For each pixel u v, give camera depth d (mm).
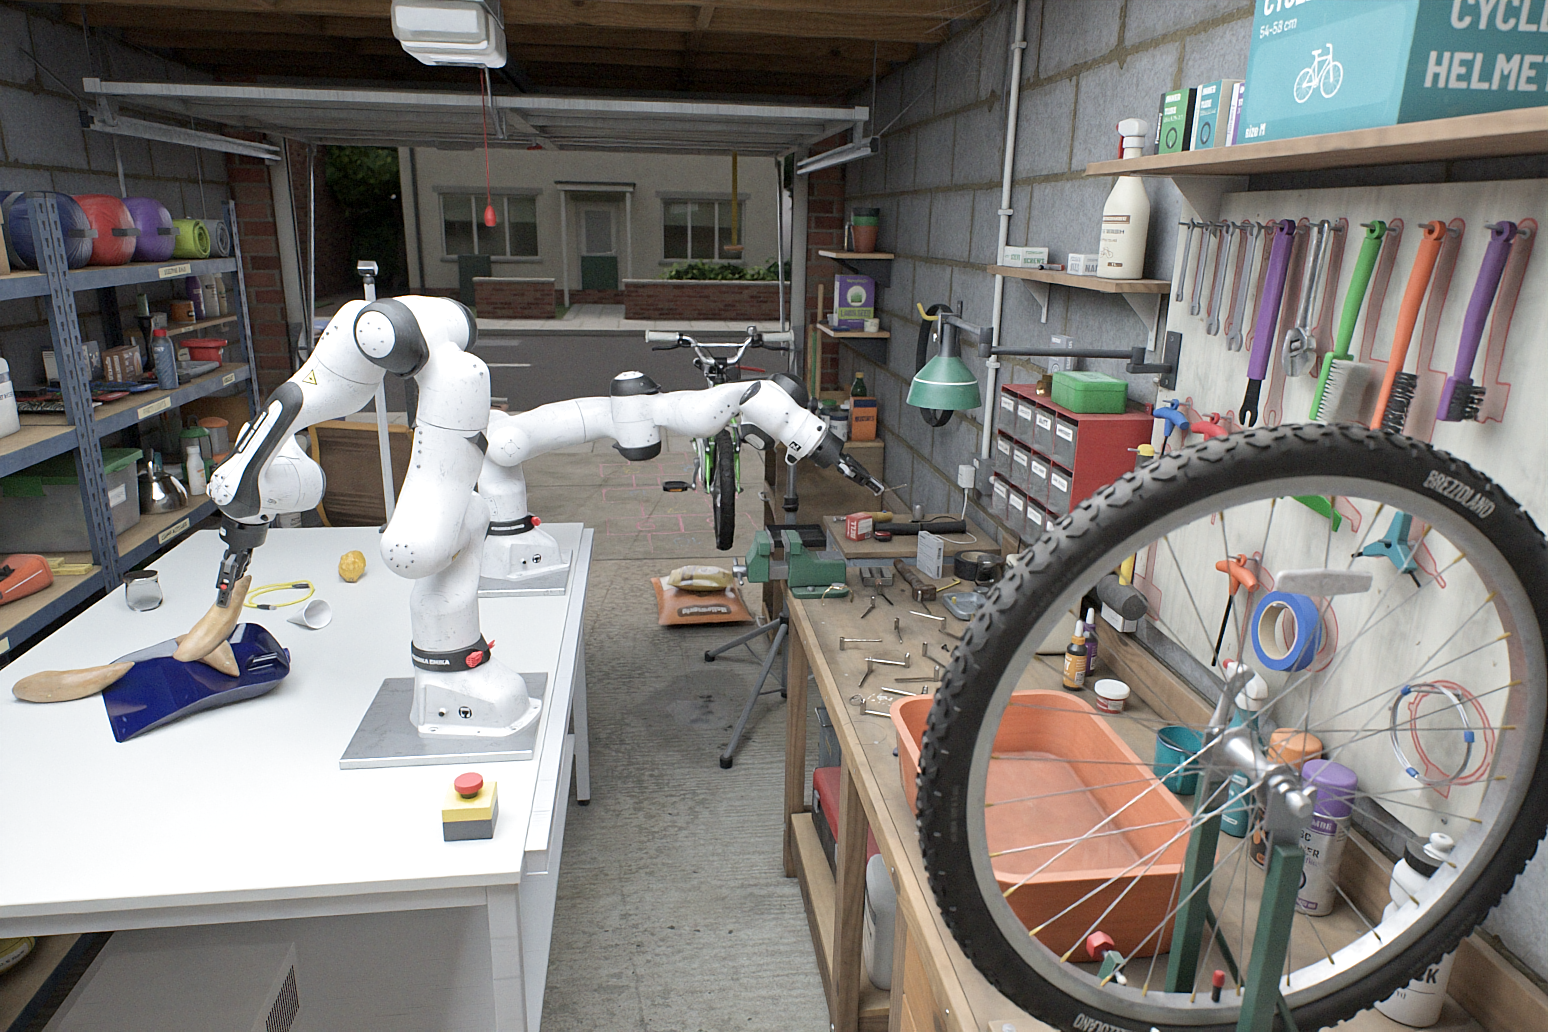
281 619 2163
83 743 1646
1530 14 975
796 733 2657
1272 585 1476
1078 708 1570
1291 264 1419
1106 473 1873
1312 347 1333
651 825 3014
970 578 2526
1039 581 820
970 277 2937
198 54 3966
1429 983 1115
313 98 2898
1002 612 829
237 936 2187
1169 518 828
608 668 4059
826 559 2418
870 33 3157
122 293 3472
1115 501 812
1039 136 2409
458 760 1606
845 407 4188
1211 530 1633
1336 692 1342
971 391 2007
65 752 1618
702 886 2743
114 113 2934
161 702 1772
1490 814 977
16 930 1287
